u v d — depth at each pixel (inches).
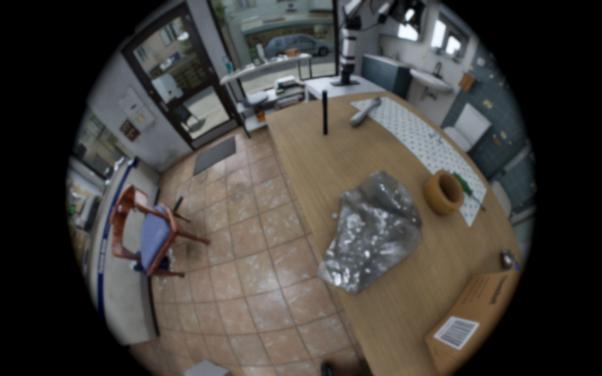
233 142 71.88
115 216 19.17
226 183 57.26
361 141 13.88
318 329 27.40
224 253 41.91
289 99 65.87
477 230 6.68
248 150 65.86
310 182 12.11
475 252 5.86
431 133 13.51
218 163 65.28
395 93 57.65
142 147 51.30
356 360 19.79
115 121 26.75
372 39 48.15
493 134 19.25
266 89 69.49
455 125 35.72
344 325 26.98
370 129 14.80
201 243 44.55
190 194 58.22
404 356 3.82
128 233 32.82
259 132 72.50
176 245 45.00
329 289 33.25
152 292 32.88
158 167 69.67
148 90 31.48
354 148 13.47
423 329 4.59
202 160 69.62
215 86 52.43
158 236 26.57
